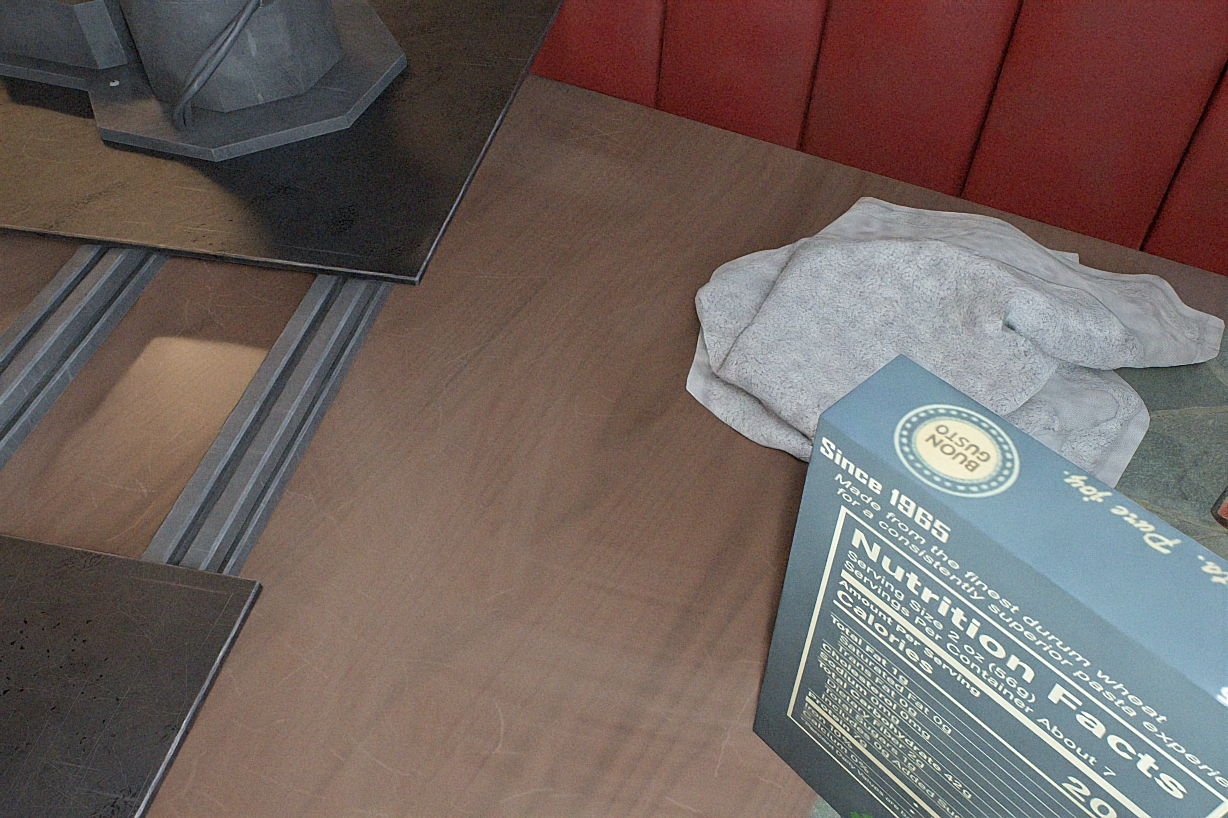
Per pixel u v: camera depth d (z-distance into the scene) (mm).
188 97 601
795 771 390
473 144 629
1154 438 505
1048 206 1004
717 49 1091
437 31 730
